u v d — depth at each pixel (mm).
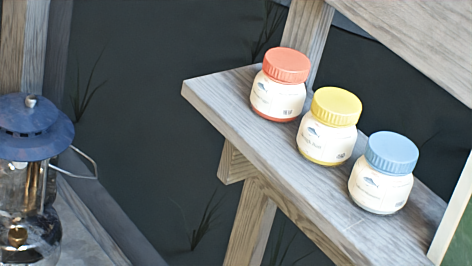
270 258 3360
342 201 817
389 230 796
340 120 825
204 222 3535
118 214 1632
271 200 1080
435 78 803
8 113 1267
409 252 777
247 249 1129
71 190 1661
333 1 886
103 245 1560
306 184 827
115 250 1556
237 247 1145
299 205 821
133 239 1587
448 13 776
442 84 798
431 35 796
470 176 718
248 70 973
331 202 813
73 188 1666
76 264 1442
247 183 1099
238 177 951
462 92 782
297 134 867
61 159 1728
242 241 1134
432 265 769
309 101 945
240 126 883
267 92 881
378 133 808
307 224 991
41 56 1635
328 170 852
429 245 790
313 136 838
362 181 796
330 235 795
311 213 809
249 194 1100
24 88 1653
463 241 737
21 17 1579
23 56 1610
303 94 890
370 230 791
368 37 5331
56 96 1712
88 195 1659
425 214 825
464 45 770
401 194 795
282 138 880
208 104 905
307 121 846
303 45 964
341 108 830
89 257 1461
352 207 813
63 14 1611
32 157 1253
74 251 1465
